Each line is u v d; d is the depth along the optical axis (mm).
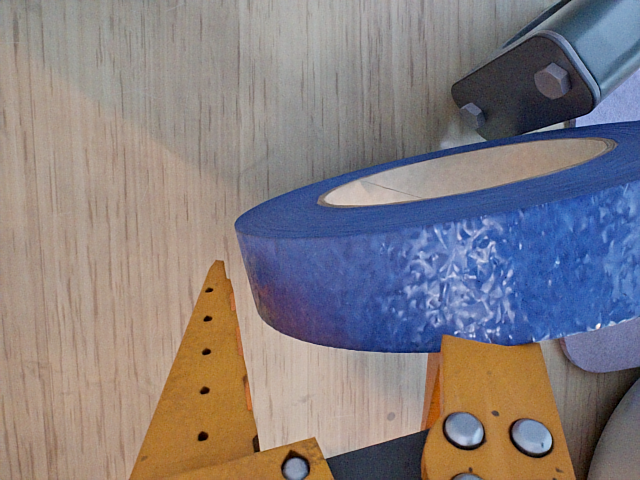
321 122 201
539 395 83
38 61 168
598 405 265
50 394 182
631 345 261
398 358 224
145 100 180
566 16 154
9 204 171
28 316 177
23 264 174
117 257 184
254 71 191
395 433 228
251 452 86
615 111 240
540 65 161
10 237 172
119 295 185
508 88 182
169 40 180
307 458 78
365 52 203
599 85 152
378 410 224
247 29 188
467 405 81
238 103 190
